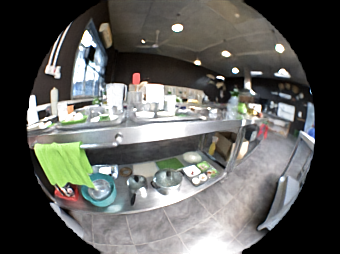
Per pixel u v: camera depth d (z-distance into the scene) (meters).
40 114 0.238
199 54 4.225
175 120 0.360
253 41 1.497
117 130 0.249
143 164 0.934
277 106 3.547
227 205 0.577
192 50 3.872
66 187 0.258
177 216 0.540
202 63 5.555
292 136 2.303
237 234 0.237
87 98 1.441
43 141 0.104
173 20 1.677
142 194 0.573
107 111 0.347
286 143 1.630
